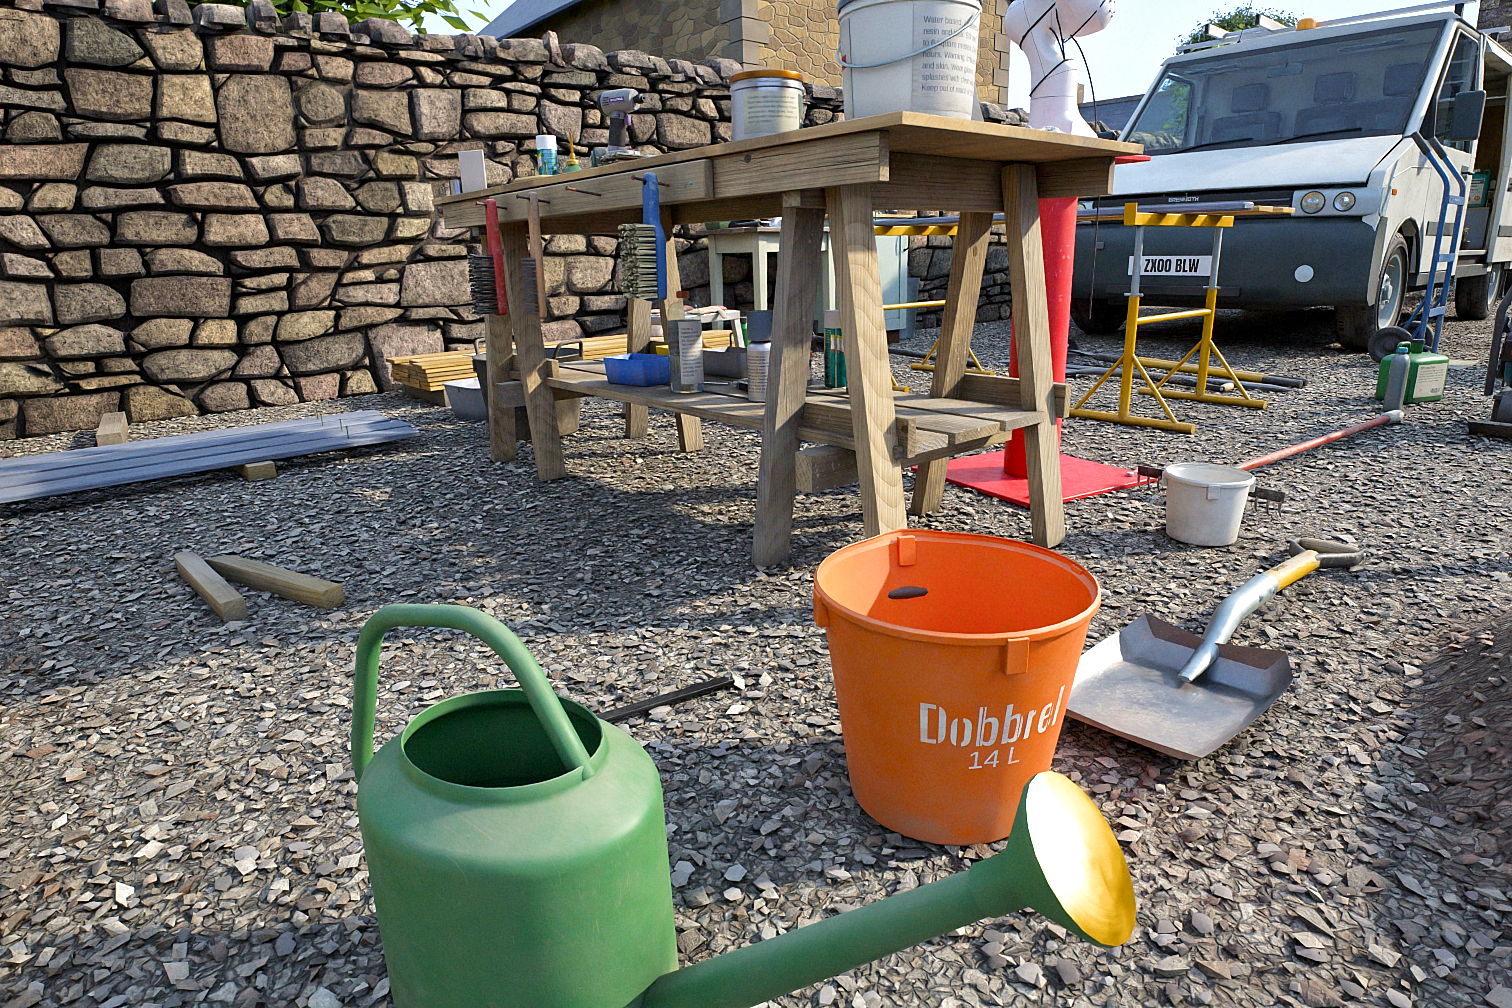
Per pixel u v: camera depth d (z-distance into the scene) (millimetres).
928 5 1232
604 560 1785
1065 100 2023
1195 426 2931
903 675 825
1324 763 1022
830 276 5215
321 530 2041
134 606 1584
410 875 584
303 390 3989
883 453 1433
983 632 1062
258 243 3743
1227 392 3596
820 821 952
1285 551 1735
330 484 2479
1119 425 2964
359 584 1692
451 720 758
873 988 727
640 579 1680
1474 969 716
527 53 4316
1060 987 725
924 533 1077
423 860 575
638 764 657
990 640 778
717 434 2985
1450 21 4781
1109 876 430
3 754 1092
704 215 2568
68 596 1651
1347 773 1001
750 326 1864
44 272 3263
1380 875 824
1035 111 2058
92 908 827
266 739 1133
